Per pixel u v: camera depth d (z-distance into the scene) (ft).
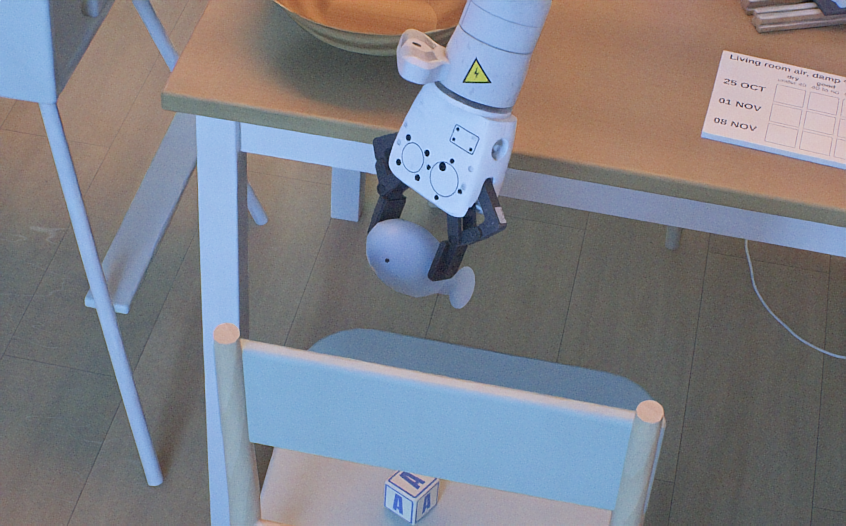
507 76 5.370
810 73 6.448
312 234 9.360
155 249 8.032
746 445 8.470
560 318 9.016
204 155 6.478
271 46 6.423
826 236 6.213
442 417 5.025
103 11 7.613
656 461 4.990
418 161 5.563
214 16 6.538
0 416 8.353
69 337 8.743
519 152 6.080
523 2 5.277
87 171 9.625
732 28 6.657
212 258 6.798
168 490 8.099
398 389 4.972
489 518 6.169
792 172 6.077
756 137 6.164
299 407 5.128
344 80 6.303
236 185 6.547
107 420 8.376
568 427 4.943
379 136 6.147
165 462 8.215
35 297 8.926
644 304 9.118
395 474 6.115
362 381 4.979
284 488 6.217
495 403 4.930
